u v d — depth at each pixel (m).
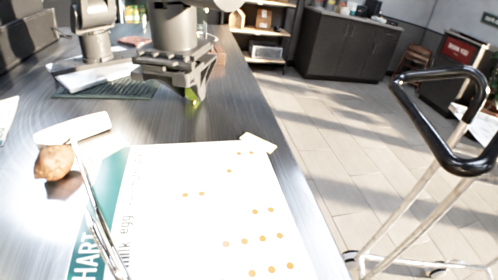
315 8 2.656
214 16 2.785
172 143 0.287
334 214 1.328
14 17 0.432
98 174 0.228
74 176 0.221
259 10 2.667
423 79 0.501
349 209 1.369
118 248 0.169
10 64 0.422
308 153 1.774
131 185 0.224
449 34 2.506
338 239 1.192
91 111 0.322
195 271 0.166
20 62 0.464
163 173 0.243
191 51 0.260
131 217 0.195
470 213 1.410
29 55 0.494
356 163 1.744
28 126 0.273
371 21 2.621
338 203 1.400
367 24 2.660
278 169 0.272
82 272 0.147
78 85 0.357
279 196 0.238
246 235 0.197
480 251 1.140
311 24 2.757
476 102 0.415
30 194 0.191
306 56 2.949
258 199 0.232
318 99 2.605
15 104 0.306
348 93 2.884
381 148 1.958
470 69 0.407
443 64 2.666
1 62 0.389
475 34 2.550
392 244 1.184
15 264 0.135
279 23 2.998
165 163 0.255
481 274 1.008
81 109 0.323
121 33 0.713
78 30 0.366
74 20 0.349
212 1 0.187
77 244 0.164
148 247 0.175
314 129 2.067
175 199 0.218
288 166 0.279
